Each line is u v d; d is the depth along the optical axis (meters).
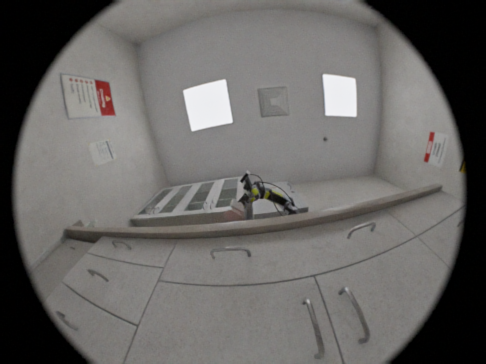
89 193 0.747
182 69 1.274
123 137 1.138
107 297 0.204
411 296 0.105
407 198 0.318
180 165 1.900
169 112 1.541
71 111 0.522
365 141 1.591
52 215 0.426
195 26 0.982
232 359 0.122
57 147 0.464
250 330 0.163
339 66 1.140
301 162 1.830
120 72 0.926
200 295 0.233
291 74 1.286
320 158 1.784
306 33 0.979
